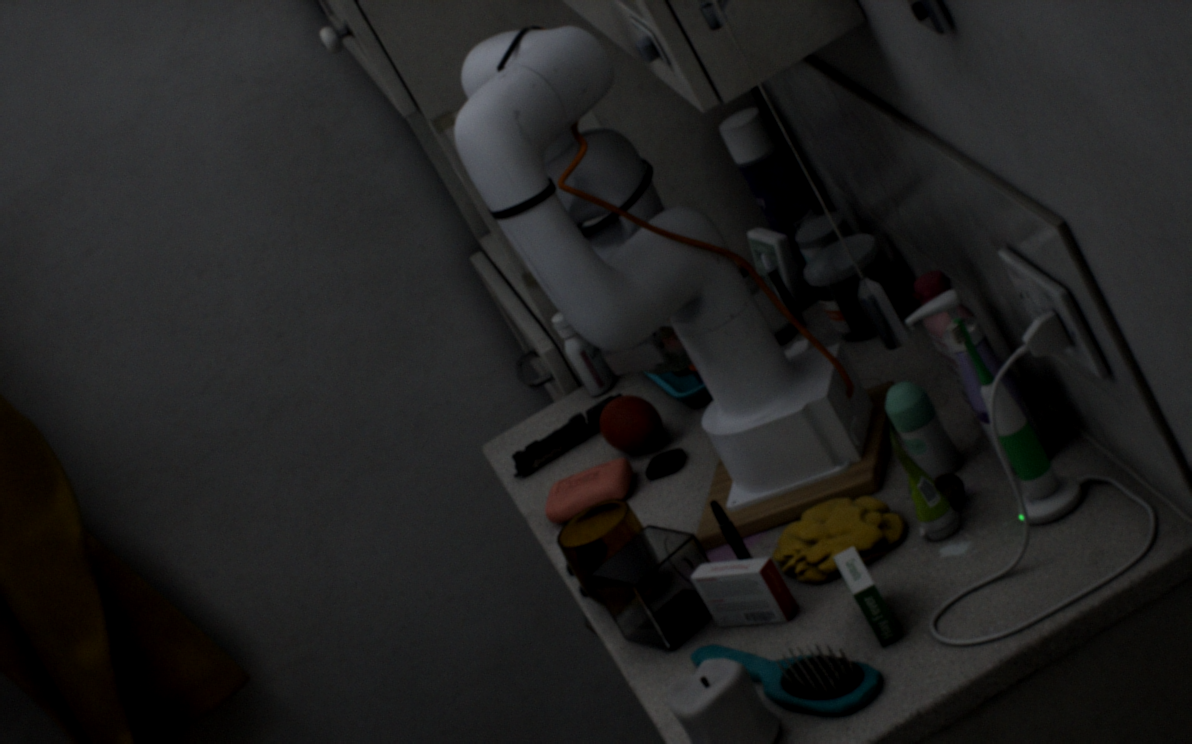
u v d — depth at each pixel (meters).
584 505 3.152
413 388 3.902
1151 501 2.635
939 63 2.535
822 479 2.932
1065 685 2.567
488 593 4.006
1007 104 2.391
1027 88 2.300
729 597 2.785
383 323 3.869
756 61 2.690
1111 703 2.582
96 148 3.723
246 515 3.900
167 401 3.833
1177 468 2.521
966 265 2.877
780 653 2.722
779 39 2.689
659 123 3.405
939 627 2.627
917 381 3.058
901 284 3.268
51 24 3.668
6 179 3.708
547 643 4.045
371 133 3.795
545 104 2.796
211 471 3.872
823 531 2.806
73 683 3.788
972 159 2.627
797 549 2.822
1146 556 2.562
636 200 2.949
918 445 2.842
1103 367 2.541
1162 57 1.925
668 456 3.171
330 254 3.827
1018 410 2.668
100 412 3.818
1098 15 2.007
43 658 3.783
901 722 2.530
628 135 3.400
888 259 3.267
